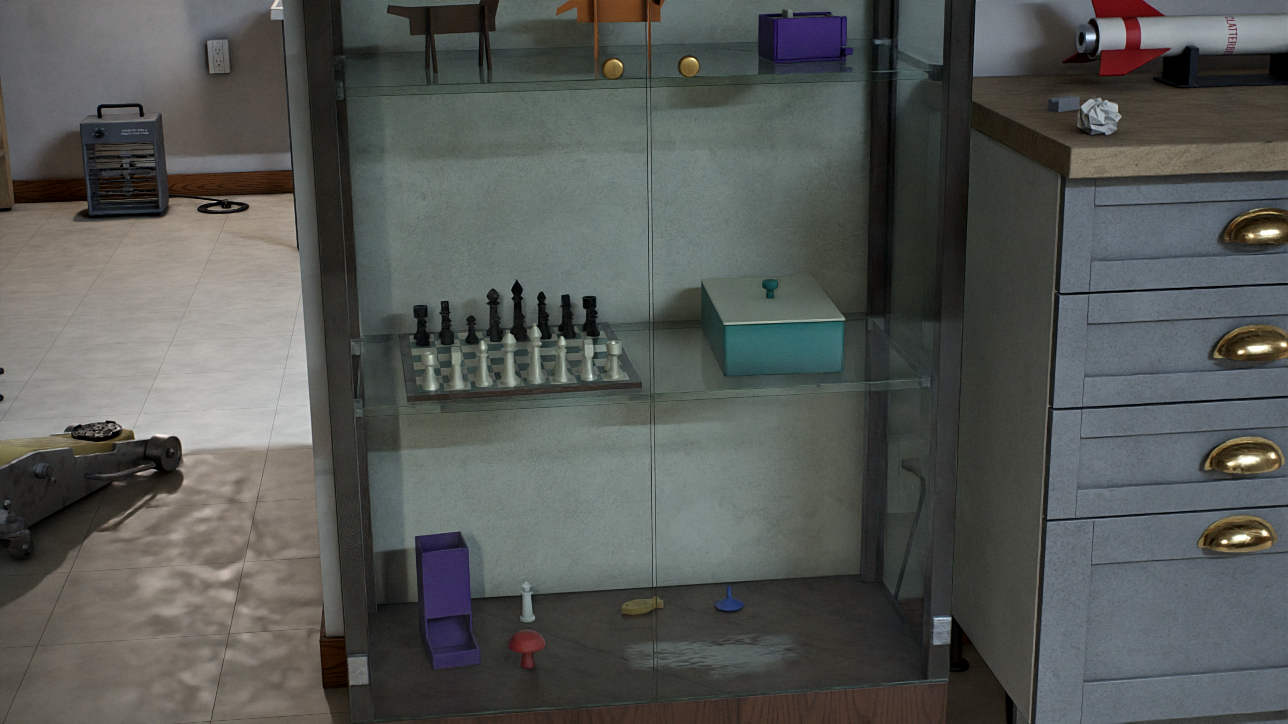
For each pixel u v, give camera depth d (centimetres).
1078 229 209.6
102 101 636.0
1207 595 226.5
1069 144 204.6
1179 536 222.8
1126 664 227.9
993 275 235.3
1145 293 213.0
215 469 370.4
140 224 603.9
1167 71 253.2
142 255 559.4
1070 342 213.5
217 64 633.7
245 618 299.9
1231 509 223.1
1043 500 220.7
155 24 630.8
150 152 643.1
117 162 642.7
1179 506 221.6
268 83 641.5
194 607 304.4
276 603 305.6
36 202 642.1
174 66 635.7
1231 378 217.5
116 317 488.0
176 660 285.0
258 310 493.1
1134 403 216.9
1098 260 211.7
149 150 642.9
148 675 280.0
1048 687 226.5
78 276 534.0
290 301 502.0
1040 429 220.1
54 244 576.3
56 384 429.2
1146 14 247.4
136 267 544.0
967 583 253.5
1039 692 226.5
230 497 354.6
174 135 642.5
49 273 538.2
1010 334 229.6
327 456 265.4
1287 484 222.6
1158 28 245.8
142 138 608.1
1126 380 215.9
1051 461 217.6
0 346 461.8
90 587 313.0
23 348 459.7
